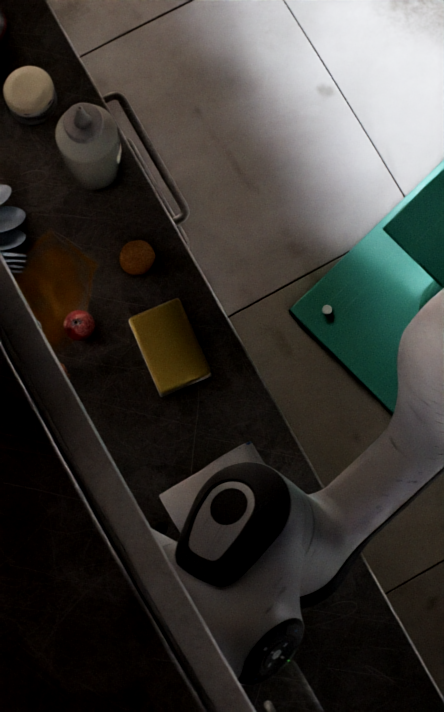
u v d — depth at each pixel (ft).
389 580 7.750
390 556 7.769
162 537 3.598
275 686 4.922
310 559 3.541
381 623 4.966
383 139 8.091
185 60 8.120
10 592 2.671
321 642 4.951
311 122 8.091
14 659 2.653
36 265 5.104
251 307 7.933
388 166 8.070
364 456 3.749
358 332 7.892
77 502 2.698
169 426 5.039
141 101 8.077
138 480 5.010
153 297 5.100
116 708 2.646
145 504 4.999
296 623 3.383
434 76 8.155
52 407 2.740
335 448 7.841
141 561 2.706
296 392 7.876
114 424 5.034
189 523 3.430
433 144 8.097
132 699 2.650
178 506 4.947
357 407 7.876
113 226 5.131
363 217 8.024
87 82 5.202
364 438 7.853
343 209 8.026
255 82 8.114
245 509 3.384
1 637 2.658
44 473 2.703
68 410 2.741
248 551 3.355
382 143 8.088
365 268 7.942
